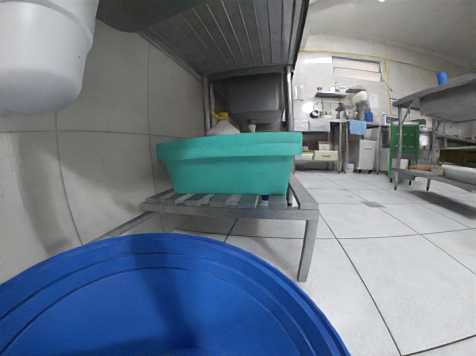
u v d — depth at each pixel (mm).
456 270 202
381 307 222
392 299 229
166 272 172
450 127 1699
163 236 166
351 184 1450
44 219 198
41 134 182
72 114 244
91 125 300
